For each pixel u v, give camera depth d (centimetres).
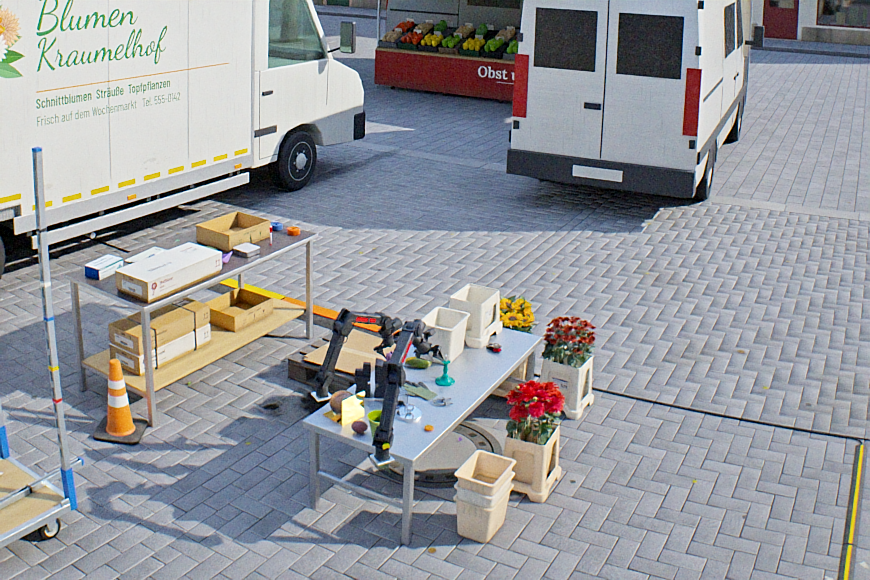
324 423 379.7
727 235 803.3
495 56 1499.5
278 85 899.4
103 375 469.0
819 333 572.4
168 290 459.3
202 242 546.5
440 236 806.2
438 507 389.0
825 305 621.9
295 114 927.4
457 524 366.0
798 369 519.7
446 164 1078.6
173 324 489.9
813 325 587.0
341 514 380.7
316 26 953.1
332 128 989.1
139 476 399.1
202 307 513.6
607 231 823.3
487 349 462.7
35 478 355.4
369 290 671.3
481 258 749.8
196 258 485.2
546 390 405.3
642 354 557.7
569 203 917.2
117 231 777.3
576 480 410.4
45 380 488.2
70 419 446.8
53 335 336.7
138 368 466.8
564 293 669.4
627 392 505.3
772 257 738.7
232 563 337.6
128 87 710.2
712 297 652.8
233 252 531.1
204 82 791.0
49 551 328.2
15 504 332.5
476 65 1514.4
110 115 694.1
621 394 501.7
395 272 712.0
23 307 591.5
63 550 330.6
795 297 642.4
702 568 330.6
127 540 345.4
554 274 710.4
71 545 335.1
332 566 339.9
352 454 436.3
